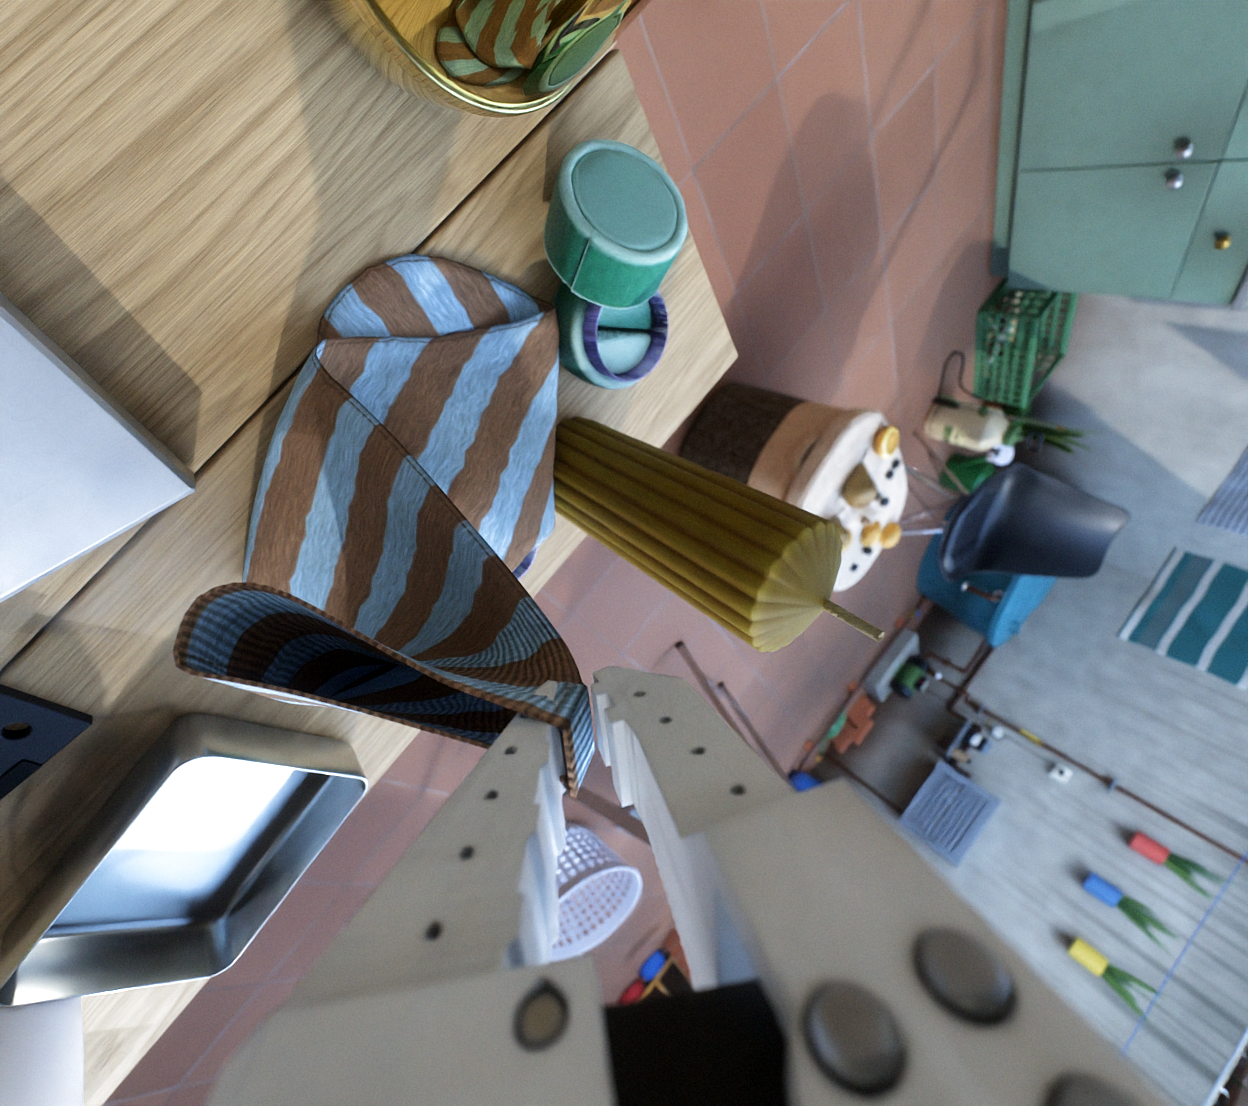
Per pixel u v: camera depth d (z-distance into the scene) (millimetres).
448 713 129
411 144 172
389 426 179
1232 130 1413
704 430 1400
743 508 176
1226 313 2013
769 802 67
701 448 1391
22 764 172
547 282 220
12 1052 173
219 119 143
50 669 170
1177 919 2611
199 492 175
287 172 156
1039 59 1551
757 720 2665
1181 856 2661
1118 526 1967
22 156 126
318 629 126
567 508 236
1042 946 2773
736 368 1472
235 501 183
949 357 2284
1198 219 1606
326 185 163
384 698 146
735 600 167
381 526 164
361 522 168
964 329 2272
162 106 136
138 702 190
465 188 187
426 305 190
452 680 97
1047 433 2774
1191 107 1429
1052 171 1743
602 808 1726
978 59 1567
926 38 1396
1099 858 2837
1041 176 1773
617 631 1635
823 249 1491
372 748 264
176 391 161
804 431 1225
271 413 179
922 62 1424
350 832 1301
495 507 193
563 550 289
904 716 3587
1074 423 2825
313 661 142
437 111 173
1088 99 1550
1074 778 3041
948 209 1804
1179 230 1648
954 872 3076
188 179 144
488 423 203
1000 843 3047
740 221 1263
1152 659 3144
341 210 168
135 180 139
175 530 176
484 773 79
